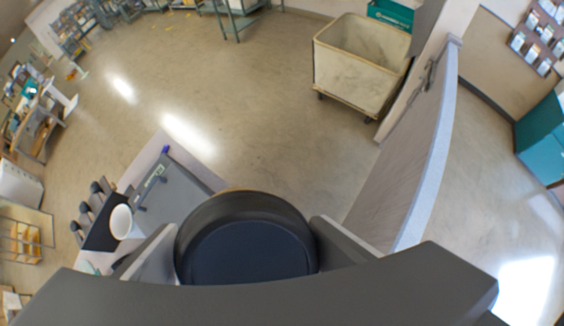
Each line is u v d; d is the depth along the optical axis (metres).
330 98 1.670
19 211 1.387
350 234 0.073
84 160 1.634
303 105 1.653
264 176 1.419
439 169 0.335
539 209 1.012
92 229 0.304
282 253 0.072
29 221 1.310
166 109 1.775
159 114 1.758
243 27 2.023
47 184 1.557
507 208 1.114
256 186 1.392
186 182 0.316
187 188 0.311
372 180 0.974
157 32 2.656
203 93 1.809
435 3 0.535
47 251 1.147
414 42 0.772
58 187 1.516
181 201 0.303
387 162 0.832
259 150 1.505
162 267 0.059
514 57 0.949
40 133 1.535
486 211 1.146
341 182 1.364
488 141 1.404
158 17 3.042
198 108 1.732
